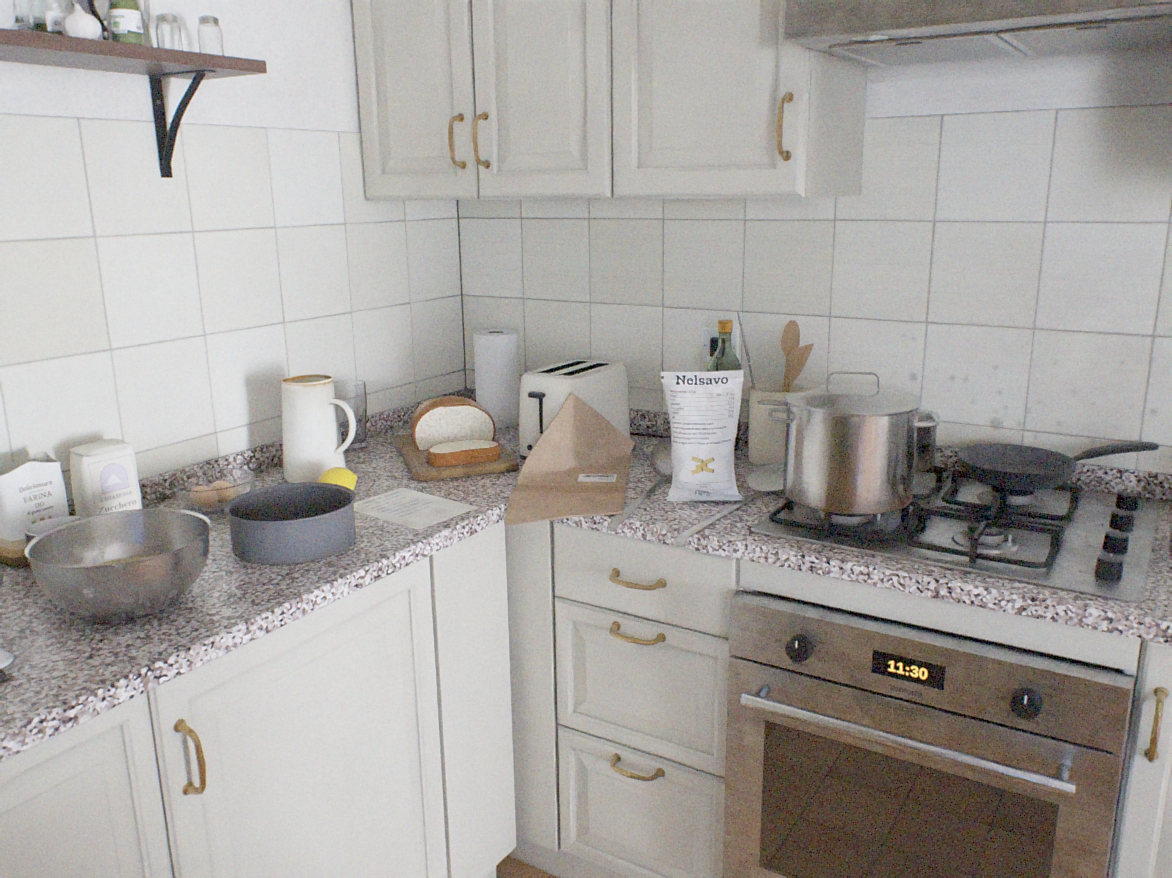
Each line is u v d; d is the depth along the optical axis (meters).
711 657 1.738
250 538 1.537
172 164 1.817
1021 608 1.396
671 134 1.798
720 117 1.741
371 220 2.266
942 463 1.989
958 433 1.976
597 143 1.880
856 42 1.569
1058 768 1.388
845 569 1.526
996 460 1.855
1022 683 1.402
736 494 1.818
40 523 1.519
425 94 2.075
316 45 2.066
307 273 2.123
